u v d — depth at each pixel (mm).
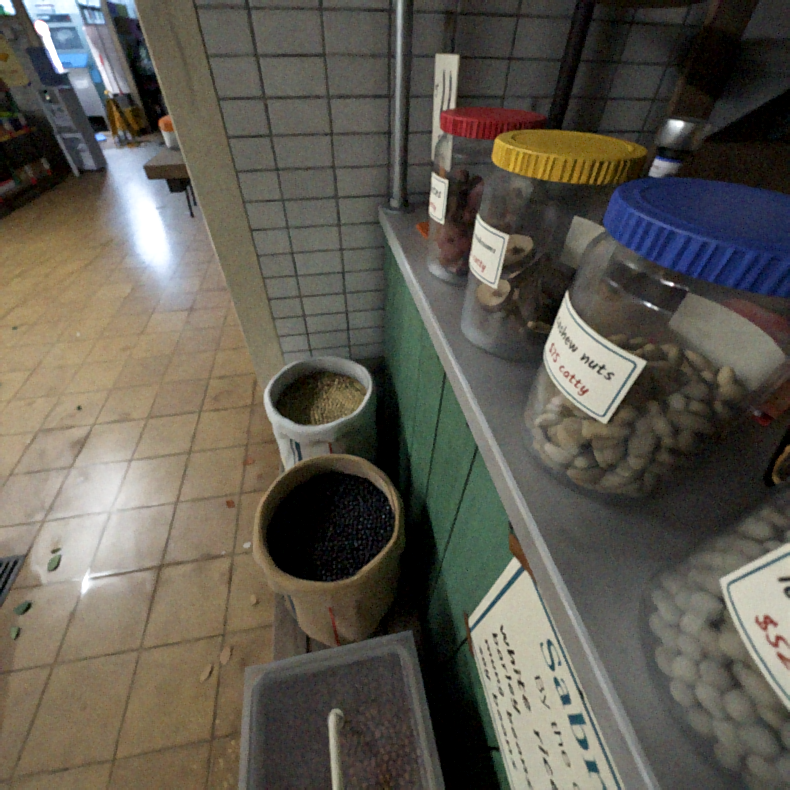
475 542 376
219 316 1900
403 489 876
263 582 973
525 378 330
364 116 589
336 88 557
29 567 985
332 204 675
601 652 181
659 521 232
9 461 1234
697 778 148
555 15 540
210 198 631
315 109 571
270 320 823
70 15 5650
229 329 1816
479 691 423
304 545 583
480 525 354
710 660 146
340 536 599
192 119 551
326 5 491
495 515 312
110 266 2309
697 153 687
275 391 791
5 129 3033
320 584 489
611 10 546
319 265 754
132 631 884
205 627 894
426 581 707
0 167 3181
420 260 504
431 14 516
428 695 639
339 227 707
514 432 284
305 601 534
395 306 685
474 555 384
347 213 691
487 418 294
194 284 2145
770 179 752
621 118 658
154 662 840
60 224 2841
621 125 667
